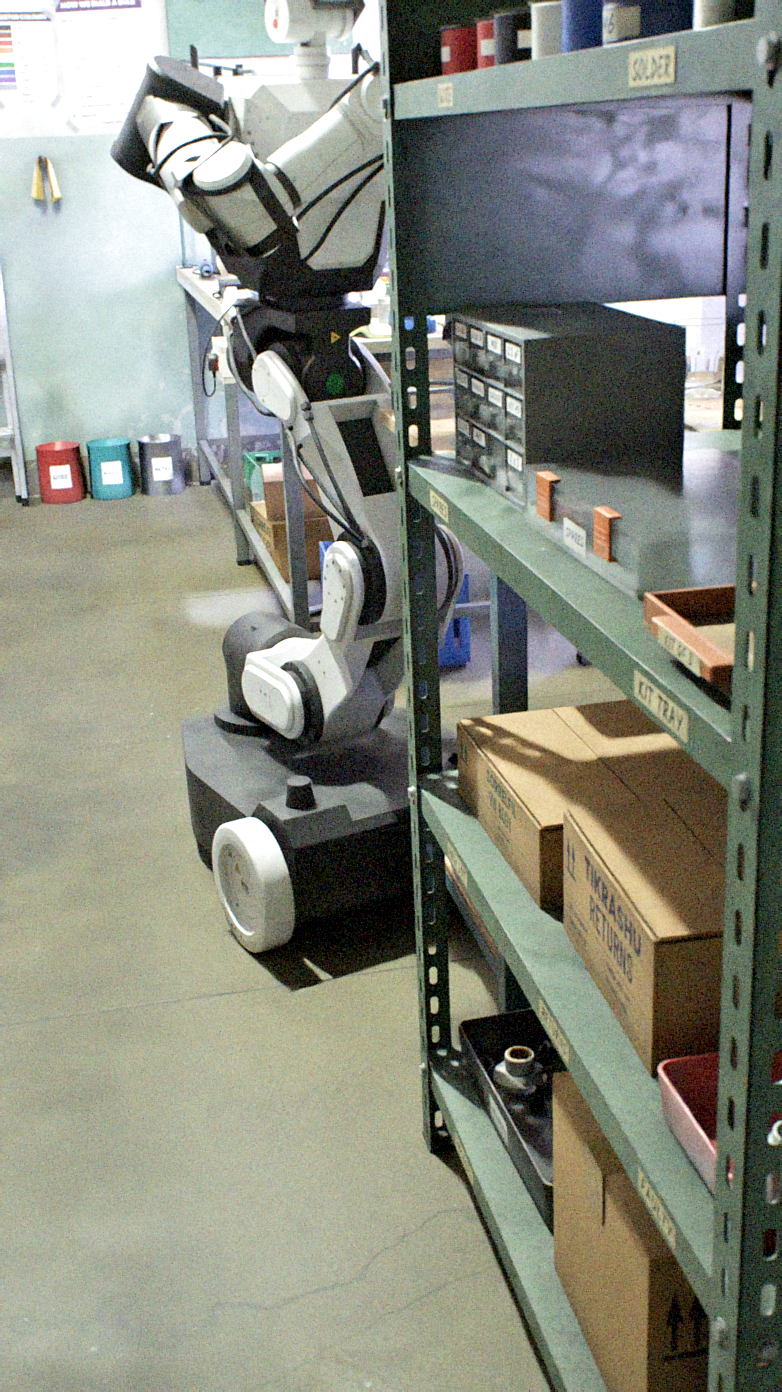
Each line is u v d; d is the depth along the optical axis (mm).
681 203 1608
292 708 2521
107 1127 1957
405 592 1666
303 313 2294
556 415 1339
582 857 1308
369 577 2240
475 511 1378
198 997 2245
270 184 1940
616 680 1020
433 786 1715
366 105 1938
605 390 1340
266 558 3926
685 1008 1158
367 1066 2060
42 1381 1558
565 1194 1426
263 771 2591
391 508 2279
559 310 1502
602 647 1041
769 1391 945
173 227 5354
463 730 1646
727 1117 901
